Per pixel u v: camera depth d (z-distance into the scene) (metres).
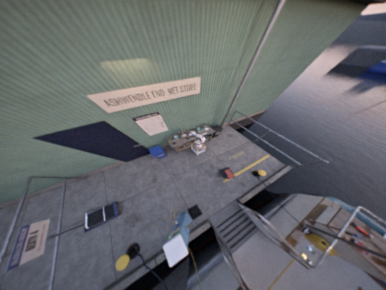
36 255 1.452
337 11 1.826
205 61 1.537
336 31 2.296
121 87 1.329
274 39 1.752
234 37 1.416
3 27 0.687
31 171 1.849
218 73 1.841
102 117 1.573
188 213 2.338
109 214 2.201
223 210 2.391
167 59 1.282
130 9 0.853
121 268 1.618
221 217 2.302
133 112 1.749
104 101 1.361
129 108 1.647
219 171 3.029
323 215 1.863
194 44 1.282
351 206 3.066
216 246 2.324
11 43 0.746
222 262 1.865
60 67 0.952
